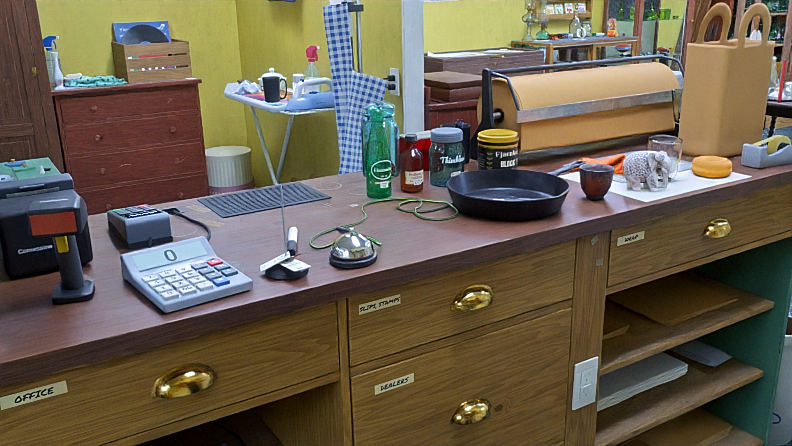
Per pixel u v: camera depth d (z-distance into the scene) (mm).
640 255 1666
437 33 5655
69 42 4333
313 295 1211
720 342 2279
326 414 1402
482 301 1408
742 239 1866
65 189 1364
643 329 1949
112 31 4440
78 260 1175
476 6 5781
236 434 1690
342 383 1317
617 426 1912
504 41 6013
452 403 1472
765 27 1938
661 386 2095
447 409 1469
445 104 3294
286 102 3674
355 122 3271
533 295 1516
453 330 1423
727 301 2078
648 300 2094
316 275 1255
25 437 1043
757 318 2154
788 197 1929
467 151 1986
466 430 1514
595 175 1617
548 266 1517
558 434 1676
